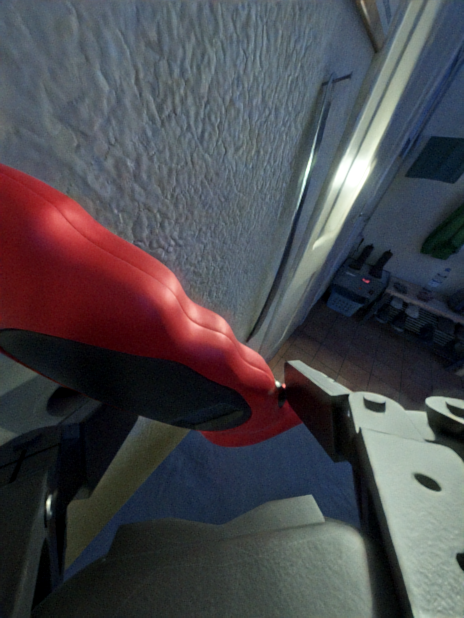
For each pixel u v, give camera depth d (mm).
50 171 90
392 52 314
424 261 1562
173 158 131
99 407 58
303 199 285
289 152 232
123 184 116
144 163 119
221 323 62
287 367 90
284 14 139
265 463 247
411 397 1305
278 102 177
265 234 295
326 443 61
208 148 147
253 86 149
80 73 82
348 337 1690
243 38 126
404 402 1272
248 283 343
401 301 1618
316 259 744
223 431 83
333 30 184
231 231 224
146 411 57
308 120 228
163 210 145
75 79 82
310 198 362
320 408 63
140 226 137
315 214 408
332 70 215
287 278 529
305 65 180
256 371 73
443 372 1501
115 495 377
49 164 89
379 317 1715
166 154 126
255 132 175
